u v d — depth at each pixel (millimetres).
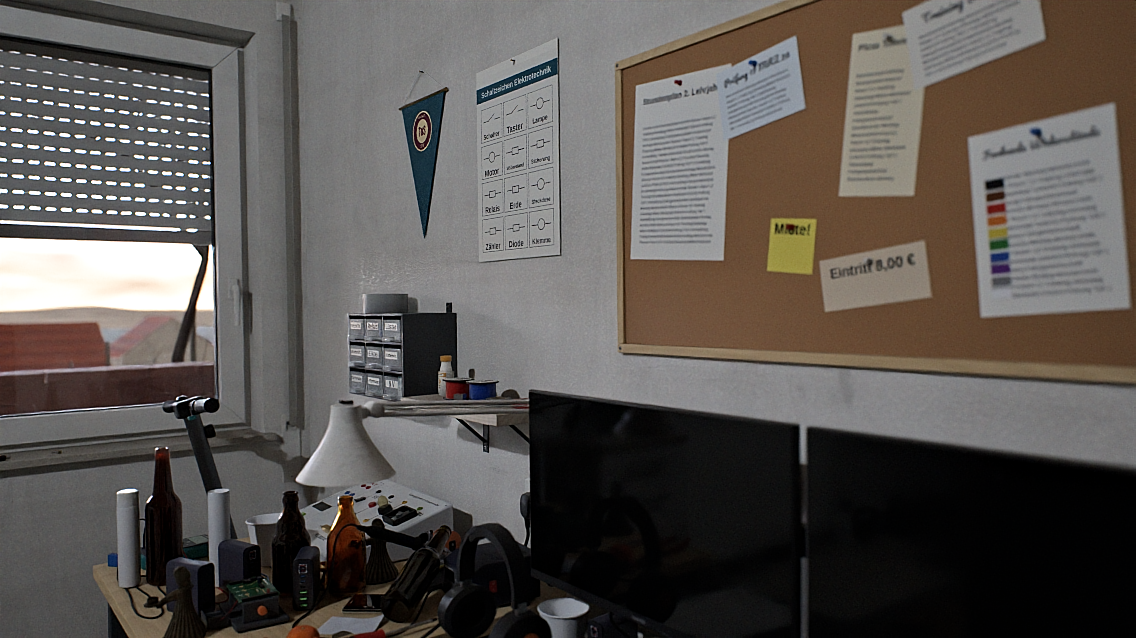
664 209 1333
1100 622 699
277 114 2584
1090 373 841
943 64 959
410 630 1365
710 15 1257
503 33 1712
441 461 1966
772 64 1154
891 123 1014
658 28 1348
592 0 1480
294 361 2600
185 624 1318
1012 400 916
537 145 1617
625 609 1188
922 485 823
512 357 1713
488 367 1788
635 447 1162
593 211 1491
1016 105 898
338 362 2459
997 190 914
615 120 1417
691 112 1281
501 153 1720
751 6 1194
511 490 1727
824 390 1110
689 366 1309
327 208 2501
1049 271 873
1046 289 876
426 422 2022
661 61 1333
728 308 1232
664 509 1118
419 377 1834
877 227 1034
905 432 1019
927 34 974
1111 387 838
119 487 2317
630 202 1400
